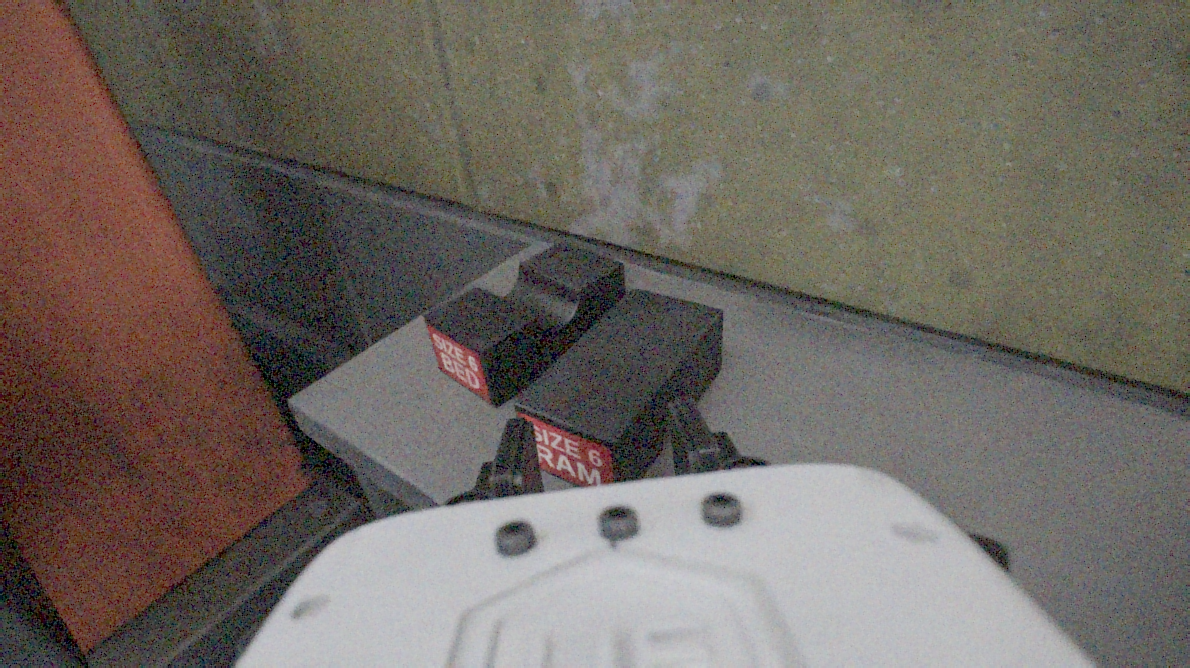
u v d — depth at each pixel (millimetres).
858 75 220
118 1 562
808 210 258
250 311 736
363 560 93
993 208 215
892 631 65
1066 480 192
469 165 384
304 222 564
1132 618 157
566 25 284
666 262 326
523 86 318
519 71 315
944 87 206
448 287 465
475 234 410
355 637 76
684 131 275
